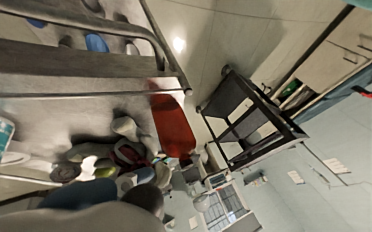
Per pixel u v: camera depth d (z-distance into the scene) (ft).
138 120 1.203
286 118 4.364
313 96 6.832
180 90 0.916
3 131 0.780
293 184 9.214
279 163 9.764
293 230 9.338
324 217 8.107
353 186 6.584
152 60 1.126
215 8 2.939
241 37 3.726
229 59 4.167
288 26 4.113
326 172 7.306
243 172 10.181
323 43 4.858
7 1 0.600
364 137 5.859
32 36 2.404
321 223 8.369
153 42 0.836
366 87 5.524
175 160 2.673
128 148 1.169
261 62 4.889
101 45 2.142
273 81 6.343
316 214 8.454
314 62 5.140
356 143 6.085
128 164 1.233
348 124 6.127
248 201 9.722
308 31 4.632
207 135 8.913
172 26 2.871
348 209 7.026
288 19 3.923
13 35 2.357
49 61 0.845
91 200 0.194
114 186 0.235
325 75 4.948
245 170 11.183
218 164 8.824
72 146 1.182
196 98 5.106
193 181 7.677
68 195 0.183
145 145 1.263
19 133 0.923
